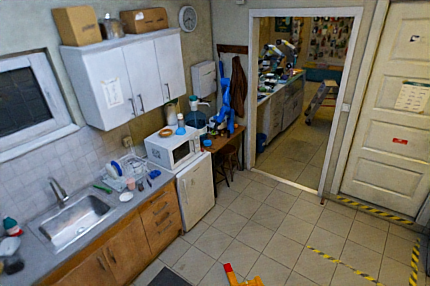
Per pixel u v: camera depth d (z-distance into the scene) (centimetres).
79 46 176.7
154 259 269.7
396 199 279.7
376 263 249.8
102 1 203.0
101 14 205.1
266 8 265.2
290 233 286.1
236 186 359.5
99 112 195.0
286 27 711.4
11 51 166.7
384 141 260.3
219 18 302.9
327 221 296.7
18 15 164.7
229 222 305.6
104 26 190.6
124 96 207.2
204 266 259.2
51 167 206.3
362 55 233.1
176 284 244.8
